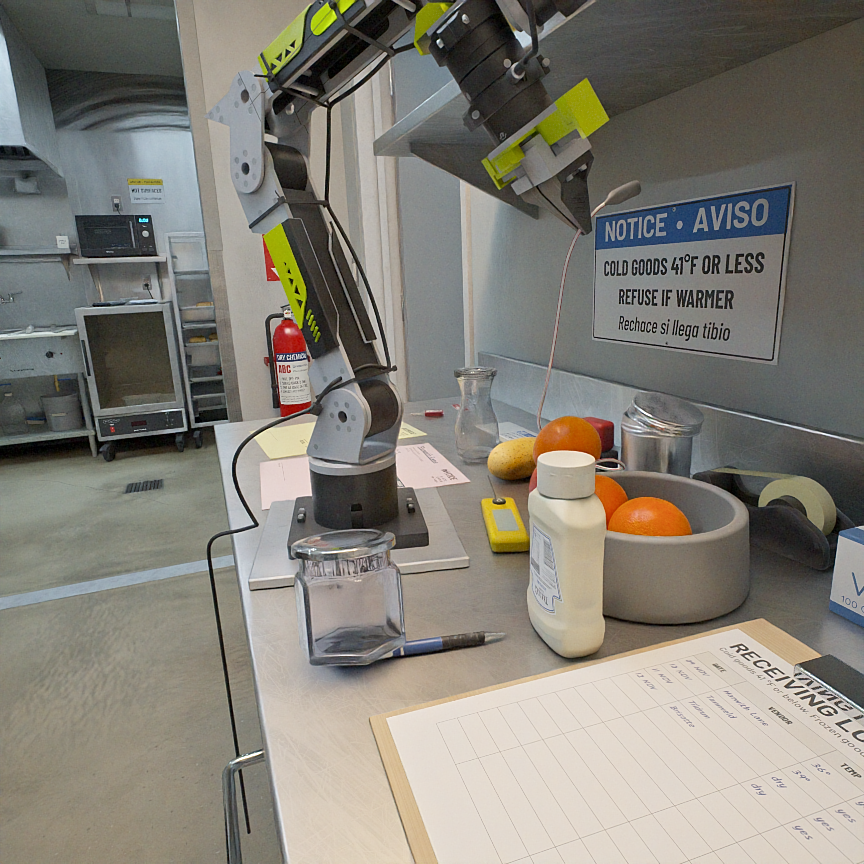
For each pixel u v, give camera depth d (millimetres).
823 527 572
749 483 744
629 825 310
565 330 1113
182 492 3600
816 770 338
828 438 641
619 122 910
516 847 300
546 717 387
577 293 1064
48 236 4543
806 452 667
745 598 515
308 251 601
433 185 2287
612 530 519
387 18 554
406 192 2261
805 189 653
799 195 660
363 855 306
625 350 963
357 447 610
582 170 489
